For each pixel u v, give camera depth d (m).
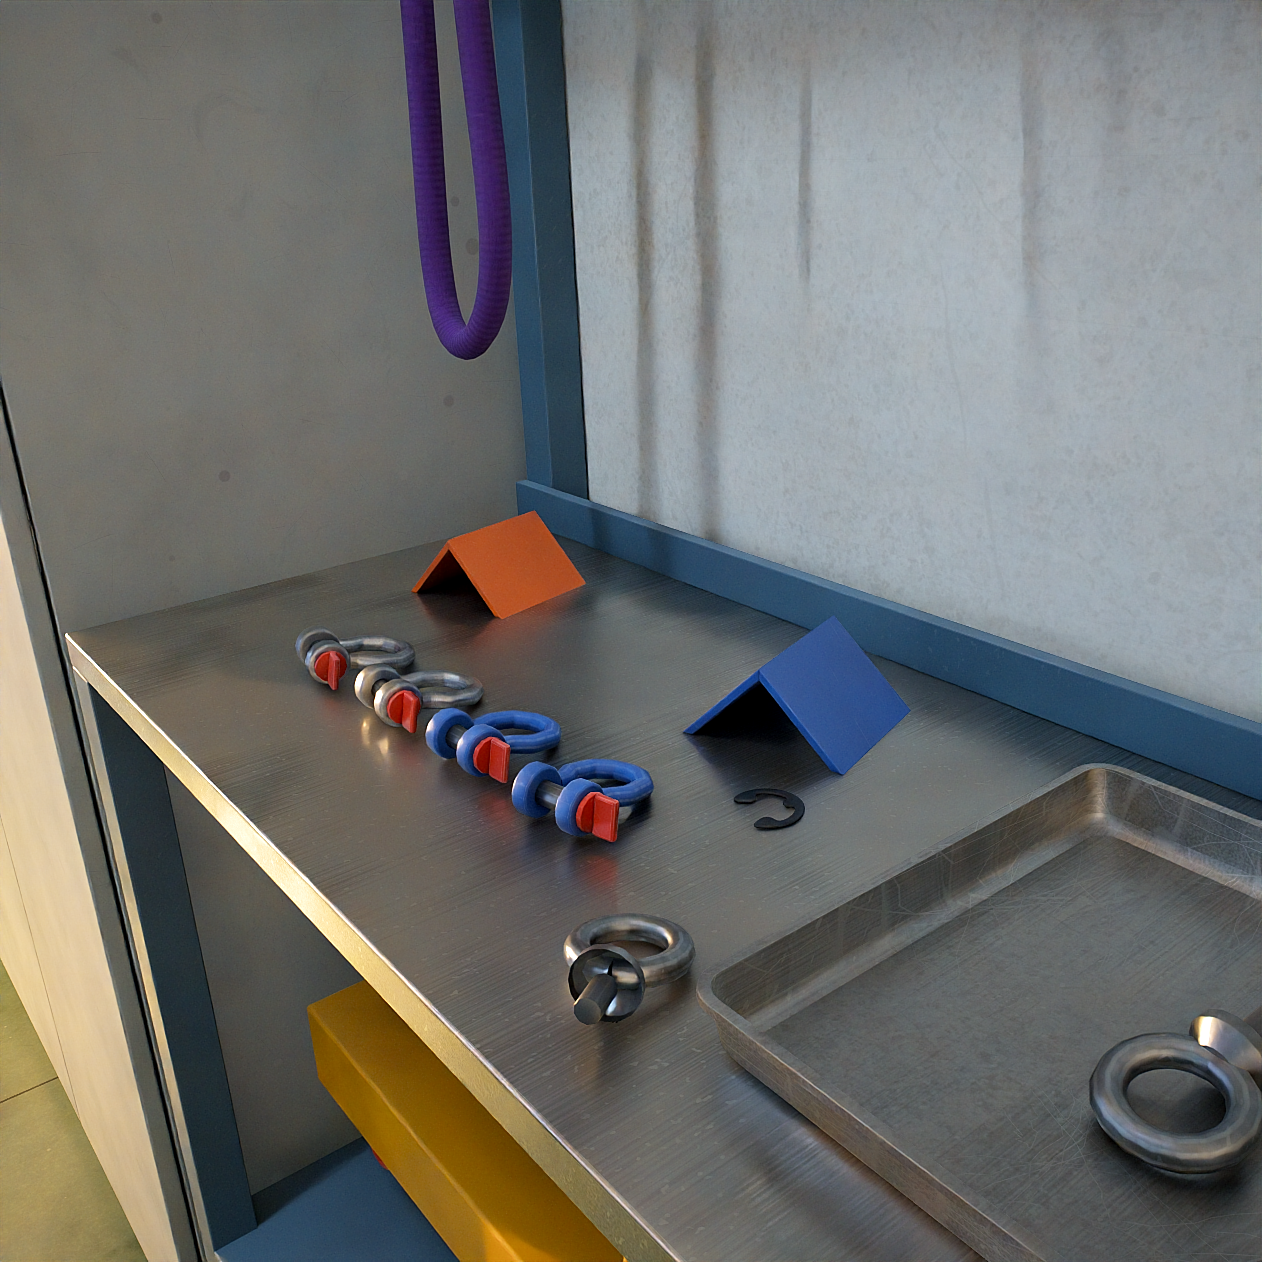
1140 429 0.661
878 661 0.781
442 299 0.840
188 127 0.896
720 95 0.844
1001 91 0.675
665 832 0.601
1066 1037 0.453
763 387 0.884
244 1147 1.166
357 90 0.964
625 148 0.937
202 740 0.717
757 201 0.842
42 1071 1.724
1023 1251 0.338
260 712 0.749
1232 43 0.574
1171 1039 0.421
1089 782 0.582
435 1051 0.495
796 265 0.828
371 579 0.970
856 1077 0.439
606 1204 0.403
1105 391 0.671
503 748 0.638
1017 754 0.659
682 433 0.970
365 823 0.621
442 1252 1.056
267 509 1.010
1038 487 0.721
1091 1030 0.456
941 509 0.783
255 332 0.965
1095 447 0.685
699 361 0.932
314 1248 1.065
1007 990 0.479
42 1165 1.563
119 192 0.879
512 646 0.829
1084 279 0.664
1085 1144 0.406
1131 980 0.481
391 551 1.091
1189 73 0.593
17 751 1.140
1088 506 0.698
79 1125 1.625
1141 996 0.472
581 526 1.024
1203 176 0.600
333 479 1.039
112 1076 1.194
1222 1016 0.415
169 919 0.956
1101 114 0.633
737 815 0.613
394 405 1.055
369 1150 1.166
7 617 0.986
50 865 1.160
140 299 0.907
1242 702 0.654
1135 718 0.648
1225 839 0.541
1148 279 0.636
